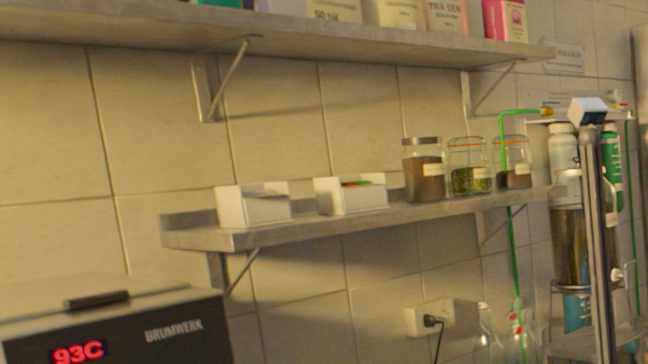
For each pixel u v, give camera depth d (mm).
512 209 1943
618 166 2195
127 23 974
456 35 1422
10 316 713
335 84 1475
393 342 1618
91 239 1119
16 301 801
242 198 1116
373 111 1555
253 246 1085
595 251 869
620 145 2387
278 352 1385
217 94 1214
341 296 1500
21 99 1040
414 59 1530
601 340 888
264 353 1363
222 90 1206
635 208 2477
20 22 923
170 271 1217
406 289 1645
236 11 1054
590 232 863
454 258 1768
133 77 1162
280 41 1196
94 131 1118
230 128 1296
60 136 1081
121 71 1147
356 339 1534
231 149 1300
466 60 1606
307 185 1428
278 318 1383
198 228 1194
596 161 854
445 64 1651
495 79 1873
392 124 1599
